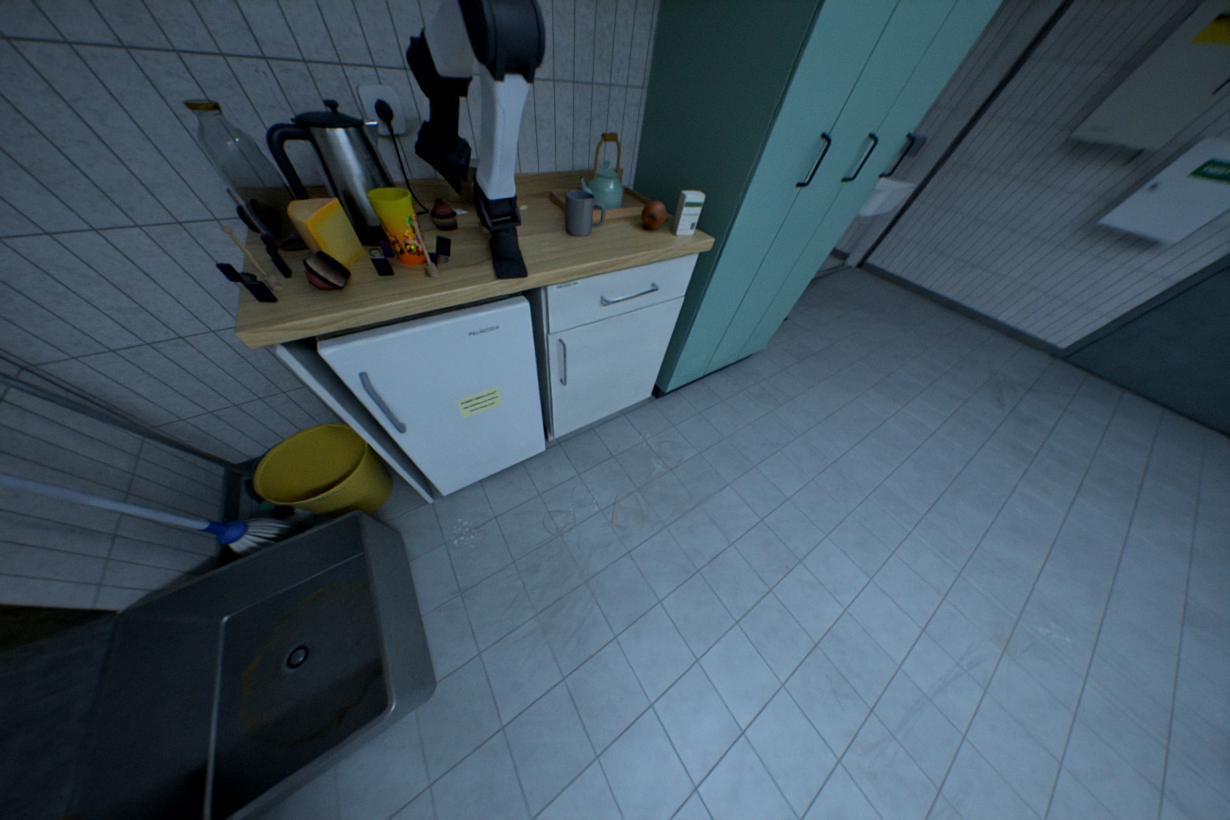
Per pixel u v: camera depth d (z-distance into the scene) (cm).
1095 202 197.9
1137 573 128.3
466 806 74.7
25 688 53.9
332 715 79.0
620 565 112.6
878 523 132.4
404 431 79.1
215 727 76.0
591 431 150.3
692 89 87.9
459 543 112.5
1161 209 176.0
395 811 73.3
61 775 53.5
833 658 100.3
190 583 73.9
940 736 90.4
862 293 274.6
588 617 101.5
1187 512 150.9
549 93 87.8
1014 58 199.5
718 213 95.7
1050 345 233.0
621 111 100.8
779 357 202.5
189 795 66.8
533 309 88.1
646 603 105.5
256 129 66.2
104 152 59.0
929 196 255.2
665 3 85.2
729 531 124.4
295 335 53.0
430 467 101.9
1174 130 165.5
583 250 79.1
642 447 146.9
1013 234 228.2
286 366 102.1
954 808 81.6
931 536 130.8
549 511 123.0
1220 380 186.7
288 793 64.7
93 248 66.0
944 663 102.1
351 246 64.4
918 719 92.4
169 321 80.0
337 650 87.1
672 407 165.3
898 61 81.5
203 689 77.5
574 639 97.4
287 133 55.0
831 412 173.7
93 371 79.2
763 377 188.0
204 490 103.5
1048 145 203.8
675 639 99.8
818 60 68.8
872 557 122.7
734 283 117.3
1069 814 82.7
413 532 113.5
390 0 63.7
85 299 70.3
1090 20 178.7
